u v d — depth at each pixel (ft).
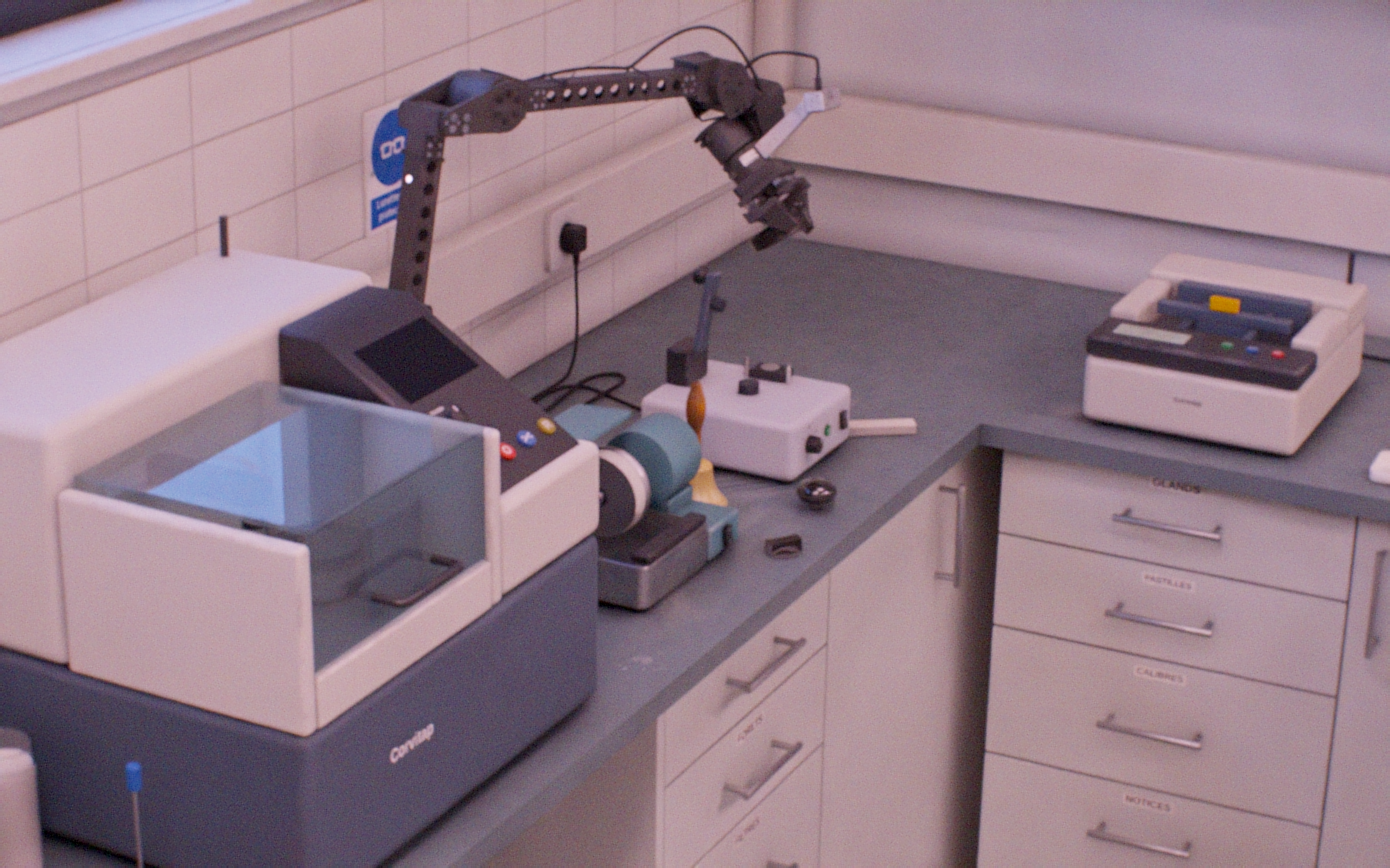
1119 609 12.424
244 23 10.423
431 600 8.579
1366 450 12.142
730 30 14.288
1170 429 12.192
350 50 11.194
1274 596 12.119
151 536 8.081
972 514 12.906
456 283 11.999
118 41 9.798
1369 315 13.627
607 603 10.542
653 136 13.722
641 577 10.370
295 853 8.206
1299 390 11.919
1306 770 12.301
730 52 14.333
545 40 12.599
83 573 8.257
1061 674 12.731
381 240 11.657
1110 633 12.550
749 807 11.101
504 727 9.131
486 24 12.111
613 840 10.445
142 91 10.018
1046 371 13.038
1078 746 12.805
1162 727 12.573
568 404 12.531
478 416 9.197
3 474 8.288
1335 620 12.018
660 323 13.596
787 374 11.986
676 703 10.299
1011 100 14.164
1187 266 12.970
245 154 10.669
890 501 11.558
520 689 9.187
